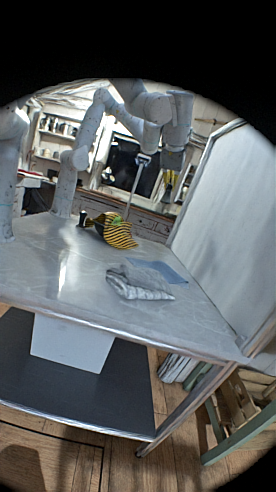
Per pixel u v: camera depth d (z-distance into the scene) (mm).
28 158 2568
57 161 2572
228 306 622
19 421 789
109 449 803
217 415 886
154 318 485
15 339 900
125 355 1039
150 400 838
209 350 453
